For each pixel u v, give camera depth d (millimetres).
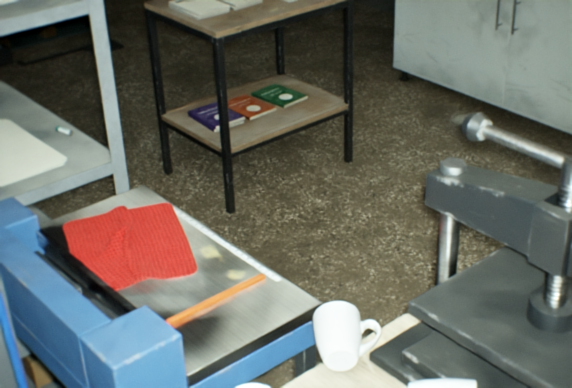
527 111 4351
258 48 5442
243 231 3638
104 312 1642
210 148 3693
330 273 3371
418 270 3379
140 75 5100
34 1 1932
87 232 1899
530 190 1360
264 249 3521
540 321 1392
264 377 2875
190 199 3870
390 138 4350
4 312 1295
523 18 4176
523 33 4206
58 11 1905
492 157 4160
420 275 3350
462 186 1424
